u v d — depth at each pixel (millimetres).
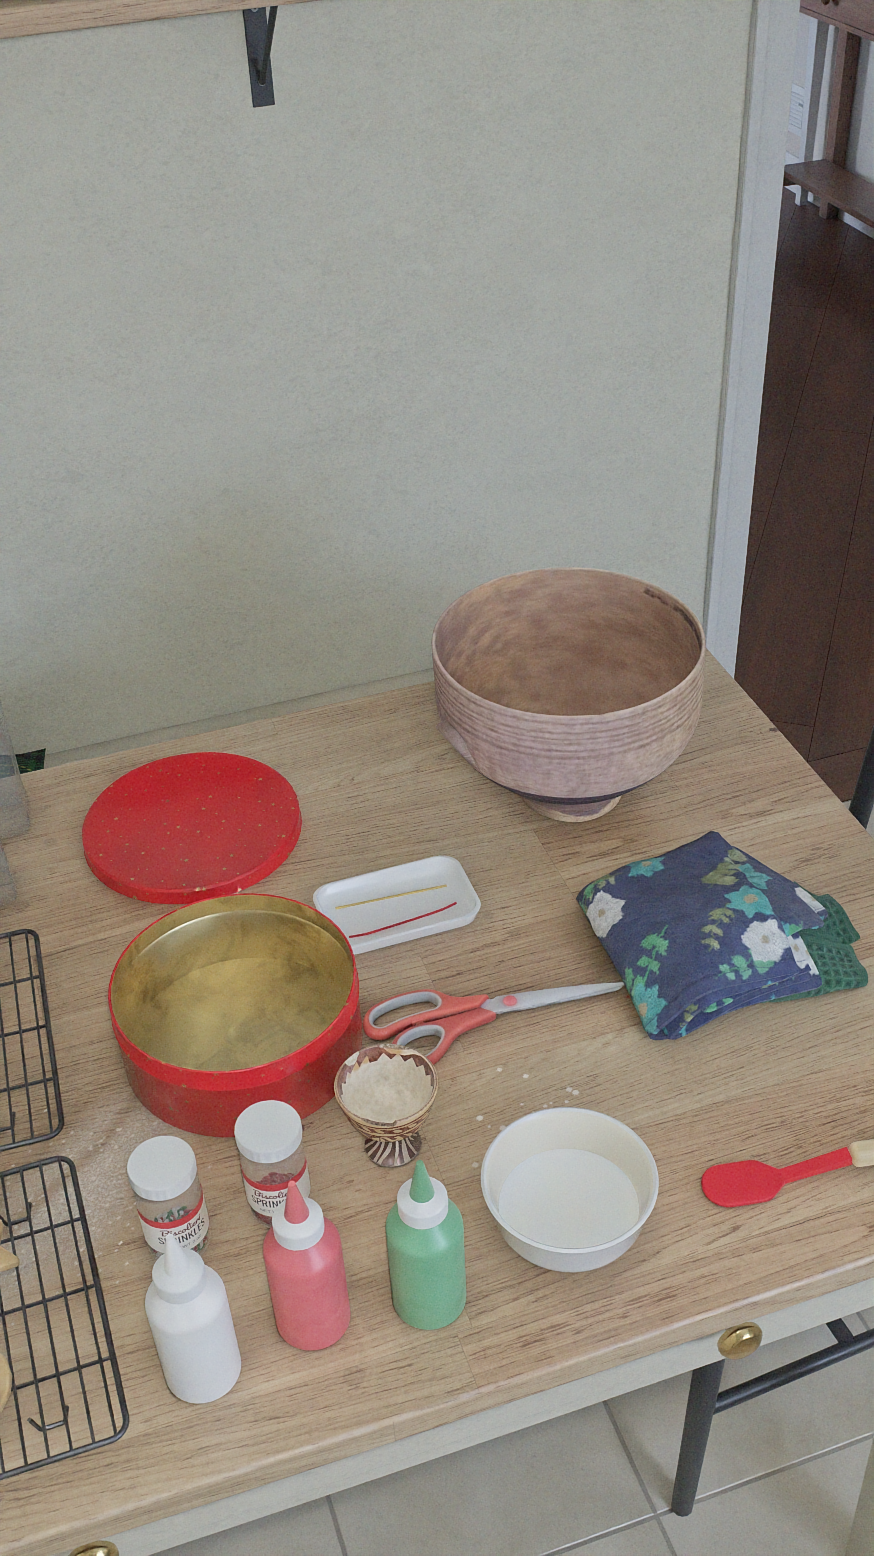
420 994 1230
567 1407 1111
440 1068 1182
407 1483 1685
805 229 4770
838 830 1382
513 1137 1061
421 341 1833
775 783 1438
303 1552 1629
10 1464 943
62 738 2002
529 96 1698
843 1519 1632
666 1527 1634
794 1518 1636
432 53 1636
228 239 1685
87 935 1314
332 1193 1094
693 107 1766
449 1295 984
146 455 1806
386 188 1708
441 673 1301
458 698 1286
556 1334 999
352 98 1638
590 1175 1065
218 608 1962
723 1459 1691
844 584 3116
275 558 1945
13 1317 1025
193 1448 947
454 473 1956
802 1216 1063
